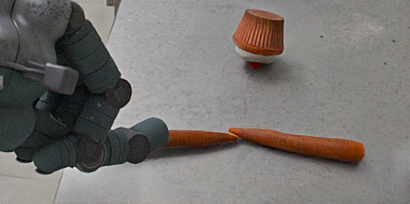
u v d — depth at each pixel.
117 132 0.639
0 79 0.485
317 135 0.860
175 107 0.887
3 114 0.515
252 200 0.778
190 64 0.952
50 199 1.884
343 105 0.904
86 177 0.791
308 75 0.947
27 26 0.509
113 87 0.571
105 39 2.430
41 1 0.507
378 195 0.791
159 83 0.920
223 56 0.968
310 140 0.821
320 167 0.820
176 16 1.035
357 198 0.786
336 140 0.818
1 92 0.495
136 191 0.780
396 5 1.090
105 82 0.564
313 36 1.014
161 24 1.018
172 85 0.918
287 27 1.027
